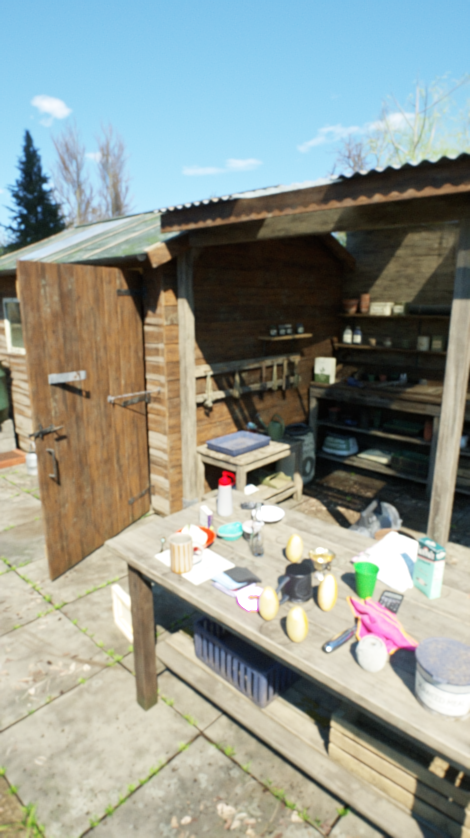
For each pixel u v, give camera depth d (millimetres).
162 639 2466
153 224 4208
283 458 4466
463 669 1067
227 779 1723
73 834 1527
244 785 1700
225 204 2683
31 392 2638
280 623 1412
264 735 1640
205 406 3894
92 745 1856
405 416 4899
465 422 4499
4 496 4266
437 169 1900
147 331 3574
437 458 2376
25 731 1913
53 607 2697
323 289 4866
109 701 2070
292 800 1645
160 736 1899
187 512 2159
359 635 1335
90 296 3012
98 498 3291
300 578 1475
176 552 1640
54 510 2898
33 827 1546
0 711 2006
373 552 1732
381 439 5130
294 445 3960
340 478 4714
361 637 1326
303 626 1297
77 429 3023
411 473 4398
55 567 2951
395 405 4294
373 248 4800
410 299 4643
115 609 2561
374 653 1202
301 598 1488
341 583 1613
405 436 4484
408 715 1086
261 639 1360
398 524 3162
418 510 3993
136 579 1858
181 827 1555
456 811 1270
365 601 1511
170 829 1548
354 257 4958
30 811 1582
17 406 5468
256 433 4251
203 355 3781
